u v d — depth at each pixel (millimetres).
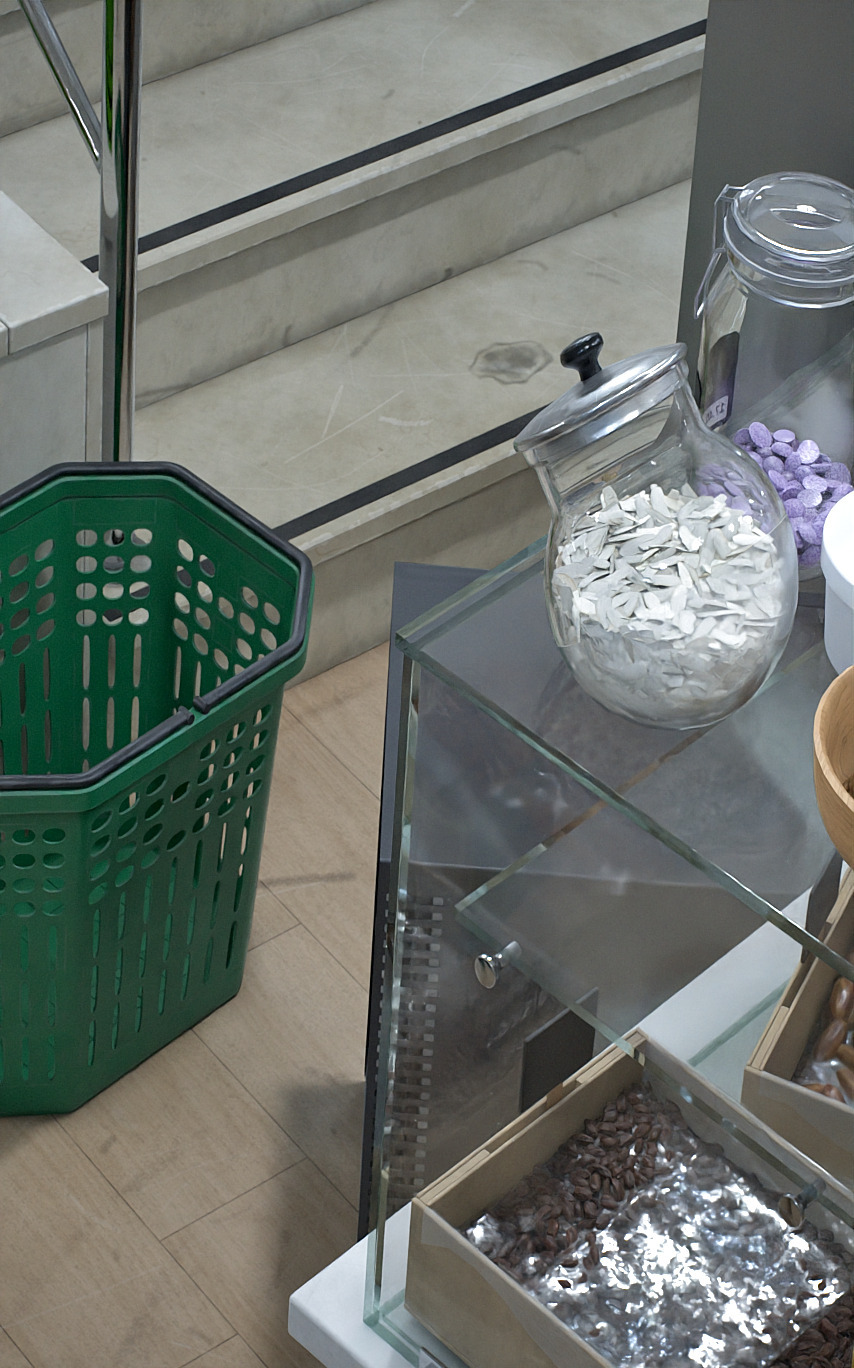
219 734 3729
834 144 3693
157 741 3624
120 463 3956
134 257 4017
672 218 4858
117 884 4098
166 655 4041
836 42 3645
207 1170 3787
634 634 2085
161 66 4638
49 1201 3738
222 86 4644
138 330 4390
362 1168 3430
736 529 2166
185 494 3949
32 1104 3814
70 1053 3782
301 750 4298
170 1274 3676
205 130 4561
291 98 4634
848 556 2147
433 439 4443
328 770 4275
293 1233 3730
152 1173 3778
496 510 4493
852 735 2088
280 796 4234
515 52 4762
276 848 4167
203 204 4433
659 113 4841
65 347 3929
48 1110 3822
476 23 4811
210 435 4416
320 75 4682
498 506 4492
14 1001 3729
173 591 4004
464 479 4399
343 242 4555
